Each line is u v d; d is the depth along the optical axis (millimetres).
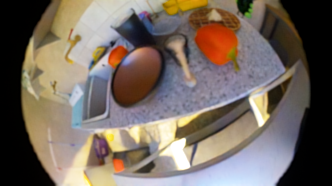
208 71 163
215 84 151
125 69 208
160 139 997
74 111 769
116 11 275
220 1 266
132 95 184
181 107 166
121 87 196
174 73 194
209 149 557
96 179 459
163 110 179
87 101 462
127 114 216
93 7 189
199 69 173
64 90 659
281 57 272
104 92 611
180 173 146
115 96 169
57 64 329
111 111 250
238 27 138
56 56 269
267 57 102
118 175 193
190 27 221
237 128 513
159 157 919
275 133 67
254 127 435
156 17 327
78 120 592
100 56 458
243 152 100
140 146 1070
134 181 165
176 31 238
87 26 267
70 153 646
